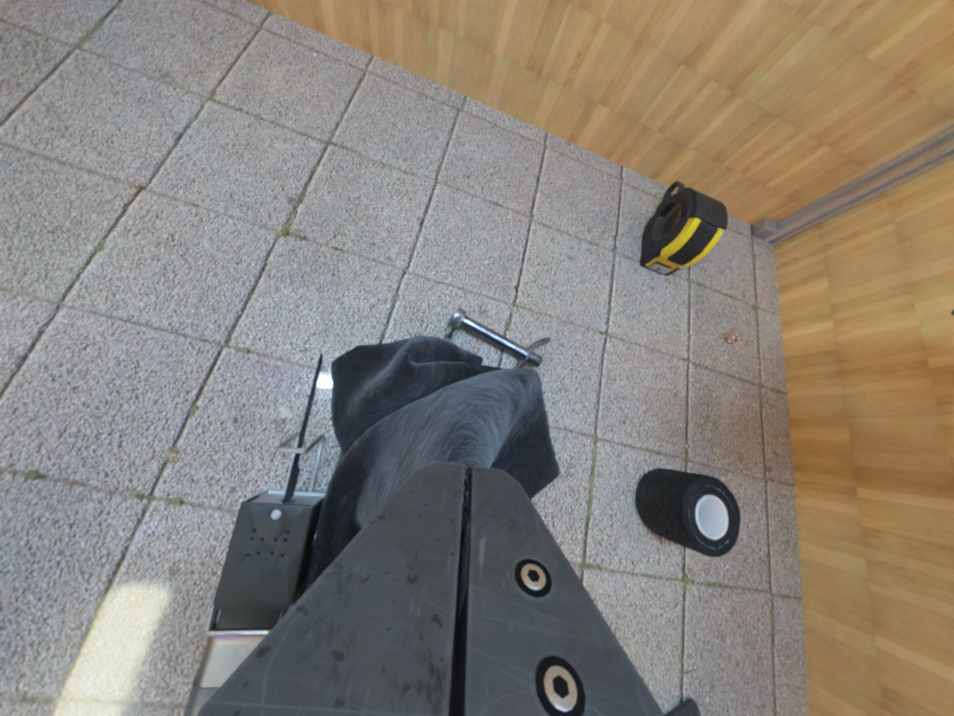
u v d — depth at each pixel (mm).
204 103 252
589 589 237
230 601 154
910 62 231
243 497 196
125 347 198
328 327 234
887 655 229
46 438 178
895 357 270
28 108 217
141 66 246
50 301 194
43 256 198
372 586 59
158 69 249
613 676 52
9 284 190
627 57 268
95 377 191
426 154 297
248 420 206
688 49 254
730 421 313
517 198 312
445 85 322
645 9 237
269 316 226
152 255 215
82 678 158
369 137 285
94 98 230
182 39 261
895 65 234
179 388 201
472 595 60
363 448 201
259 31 282
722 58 255
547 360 276
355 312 242
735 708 243
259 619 154
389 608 56
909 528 237
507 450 236
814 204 352
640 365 301
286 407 214
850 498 273
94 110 228
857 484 271
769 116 286
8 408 176
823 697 254
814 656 266
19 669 153
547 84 301
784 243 393
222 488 194
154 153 232
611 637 58
